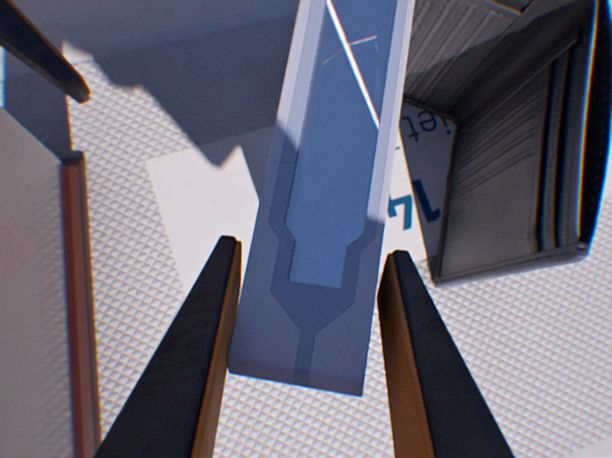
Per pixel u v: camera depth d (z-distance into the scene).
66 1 0.300
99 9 0.300
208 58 0.297
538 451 0.277
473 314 0.287
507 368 0.283
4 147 0.189
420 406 0.078
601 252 0.305
